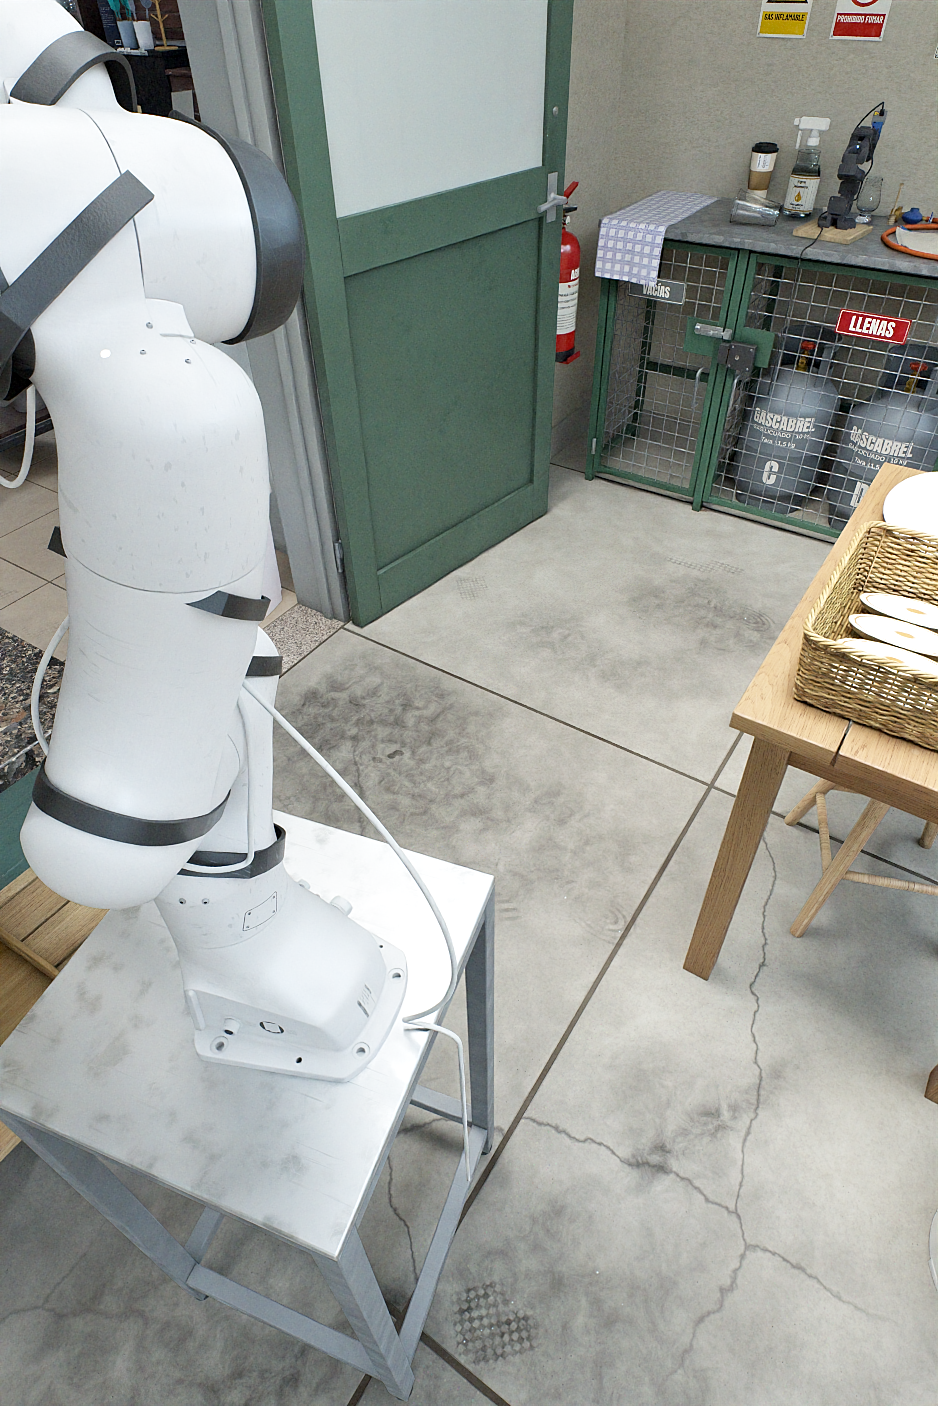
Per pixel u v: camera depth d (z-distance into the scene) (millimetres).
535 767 2120
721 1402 1198
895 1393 1202
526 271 2397
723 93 2632
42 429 3207
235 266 418
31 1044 775
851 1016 1622
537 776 2097
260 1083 745
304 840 946
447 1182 1414
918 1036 1590
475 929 873
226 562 436
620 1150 1448
